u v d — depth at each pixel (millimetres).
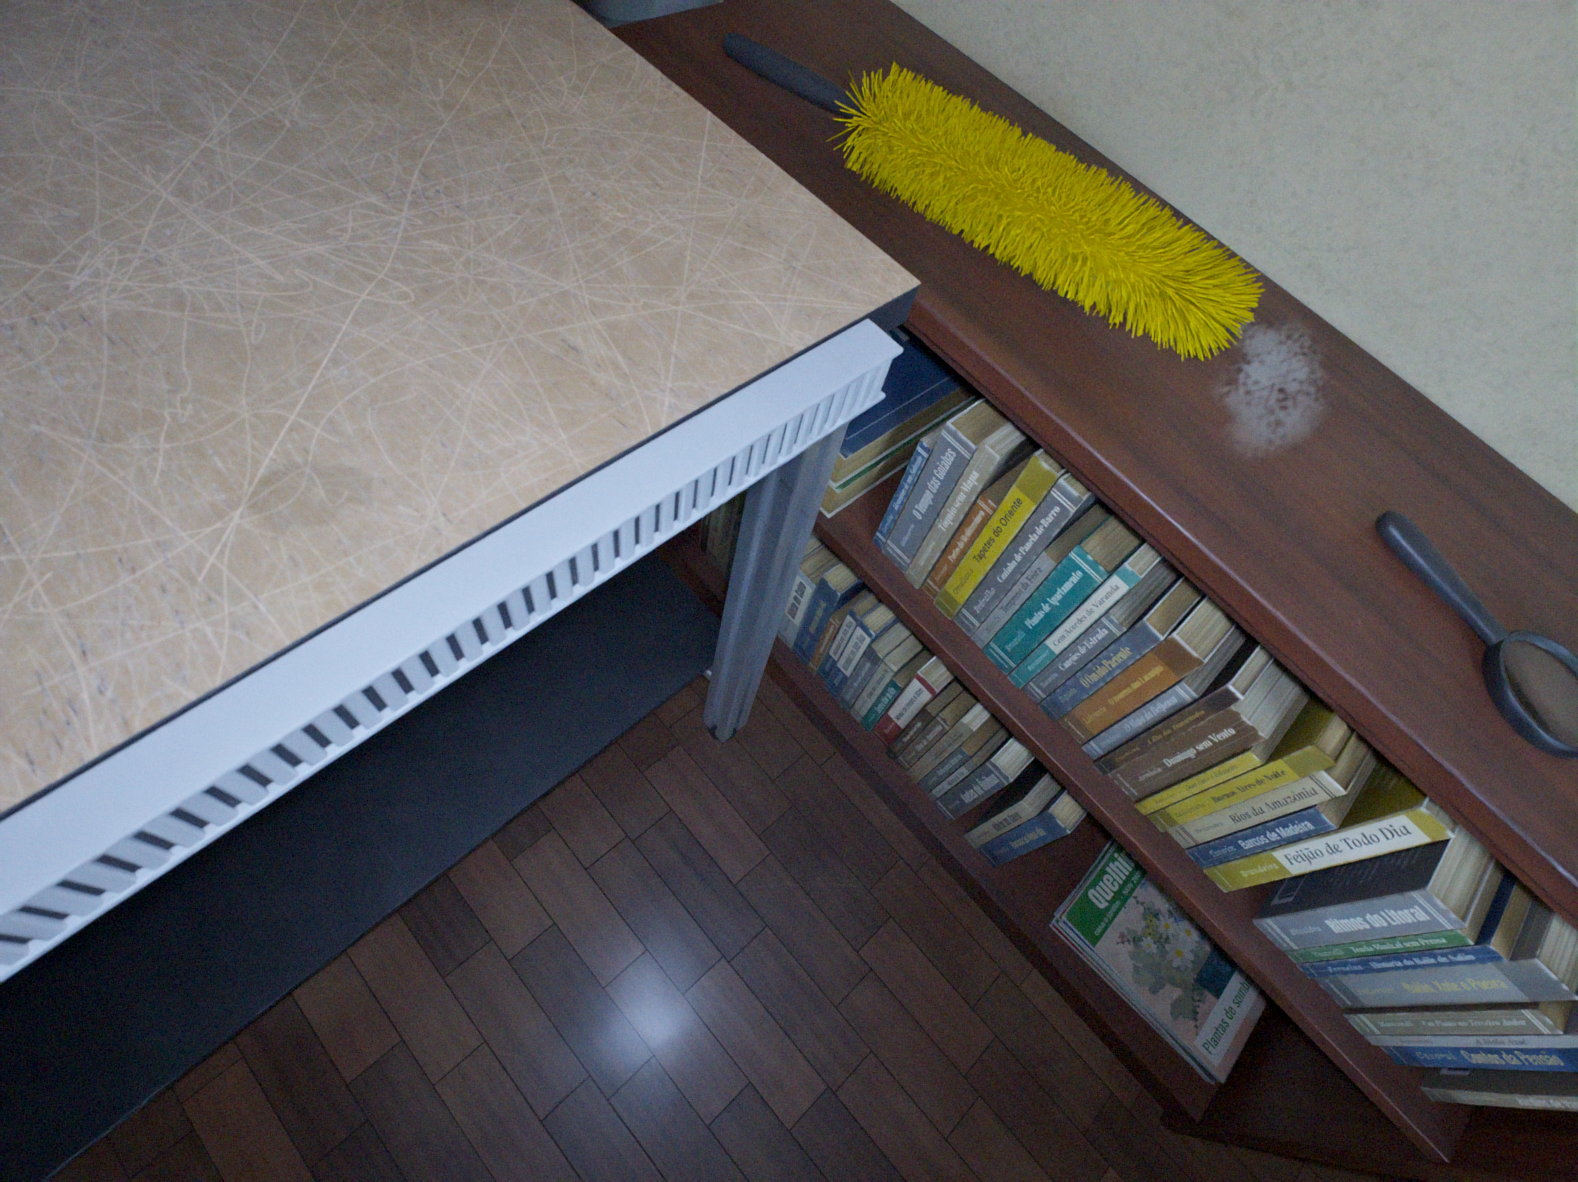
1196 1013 1013
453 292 412
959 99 582
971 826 1116
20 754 269
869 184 621
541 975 999
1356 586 509
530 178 468
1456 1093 663
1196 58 639
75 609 296
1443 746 459
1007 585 744
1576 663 499
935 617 839
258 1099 881
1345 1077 848
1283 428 574
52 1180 808
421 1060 930
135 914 753
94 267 376
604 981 1010
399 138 464
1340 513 541
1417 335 630
